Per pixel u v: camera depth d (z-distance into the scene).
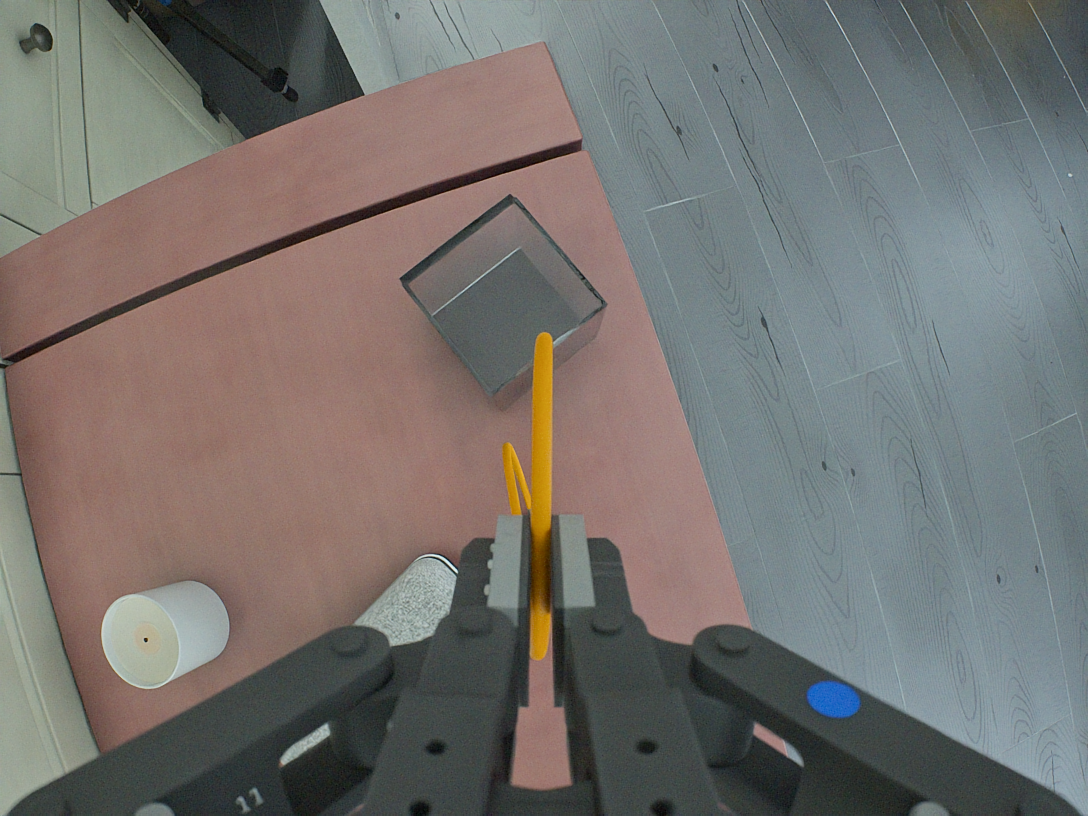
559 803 0.069
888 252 1.184
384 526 0.406
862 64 1.225
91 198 0.619
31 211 0.504
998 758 1.077
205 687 0.399
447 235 0.424
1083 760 1.066
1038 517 1.124
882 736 0.073
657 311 1.185
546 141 0.428
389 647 0.095
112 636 0.348
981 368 1.157
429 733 0.072
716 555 0.399
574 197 0.424
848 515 1.139
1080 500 1.123
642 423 0.408
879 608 1.120
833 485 1.145
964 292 1.172
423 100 0.433
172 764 0.070
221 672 0.400
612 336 0.414
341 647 0.092
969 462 1.140
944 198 1.192
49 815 0.057
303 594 0.404
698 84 1.228
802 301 1.180
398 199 0.432
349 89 1.249
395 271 0.422
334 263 0.424
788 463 1.152
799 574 1.132
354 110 0.434
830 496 1.144
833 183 1.200
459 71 0.435
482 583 0.121
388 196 0.427
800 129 1.213
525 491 0.388
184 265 0.427
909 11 1.238
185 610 0.359
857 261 1.184
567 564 0.120
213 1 1.287
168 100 0.895
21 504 0.412
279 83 1.182
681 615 0.396
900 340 1.167
